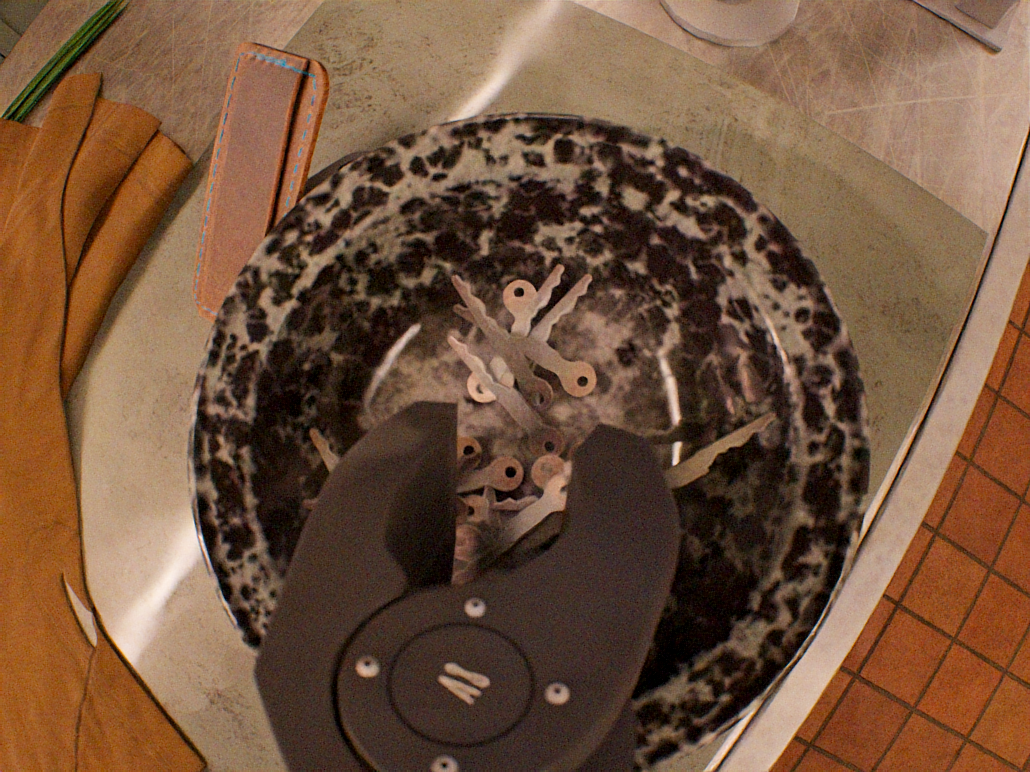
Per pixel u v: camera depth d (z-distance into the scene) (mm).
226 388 217
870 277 247
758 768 221
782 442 204
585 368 244
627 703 116
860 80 261
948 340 239
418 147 222
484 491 241
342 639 110
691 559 223
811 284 200
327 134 282
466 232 240
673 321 238
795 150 258
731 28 265
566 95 273
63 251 275
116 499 265
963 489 1061
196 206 284
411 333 256
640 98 269
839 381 195
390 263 239
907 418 236
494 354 256
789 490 197
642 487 156
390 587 121
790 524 193
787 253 203
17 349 266
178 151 277
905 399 237
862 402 191
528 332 246
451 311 257
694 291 226
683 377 241
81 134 293
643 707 188
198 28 305
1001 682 989
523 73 277
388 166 223
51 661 254
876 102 259
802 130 260
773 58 267
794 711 223
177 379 270
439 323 257
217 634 251
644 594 123
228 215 240
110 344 277
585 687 105
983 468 1062
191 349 272
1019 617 1005
